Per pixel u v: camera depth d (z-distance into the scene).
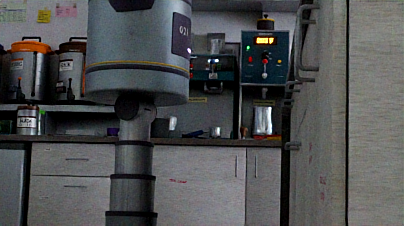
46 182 4.018
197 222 3.936
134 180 2.625
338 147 1.017
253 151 3.964
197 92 4.479
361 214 0.993
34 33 4.803
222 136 4.174
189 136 4.014
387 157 1.000
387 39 1.021
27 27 4.811
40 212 3.999
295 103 2.173
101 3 2.645
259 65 4.254
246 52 4.269
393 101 1.009
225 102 4.460
